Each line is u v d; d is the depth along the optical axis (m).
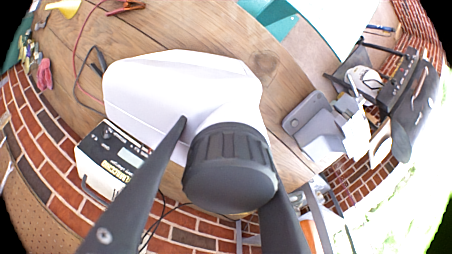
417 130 0.239
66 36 0.169
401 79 0.316
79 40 0.193
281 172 0.433
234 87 0.086
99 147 0.259
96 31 0.195
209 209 0.061
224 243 0.528
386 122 0.425
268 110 0.319
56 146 0.264
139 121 0.080
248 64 0.266
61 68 0.221
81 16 0.154
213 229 0.552
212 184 0.050
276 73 0.273
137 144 0.356
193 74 0.079
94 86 0.274
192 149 0.061
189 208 0.557
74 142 0.342
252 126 0.065
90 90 0.279
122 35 0.217
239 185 0.050
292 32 0.891
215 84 0.076
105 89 0.084
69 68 0.229
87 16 0.158
